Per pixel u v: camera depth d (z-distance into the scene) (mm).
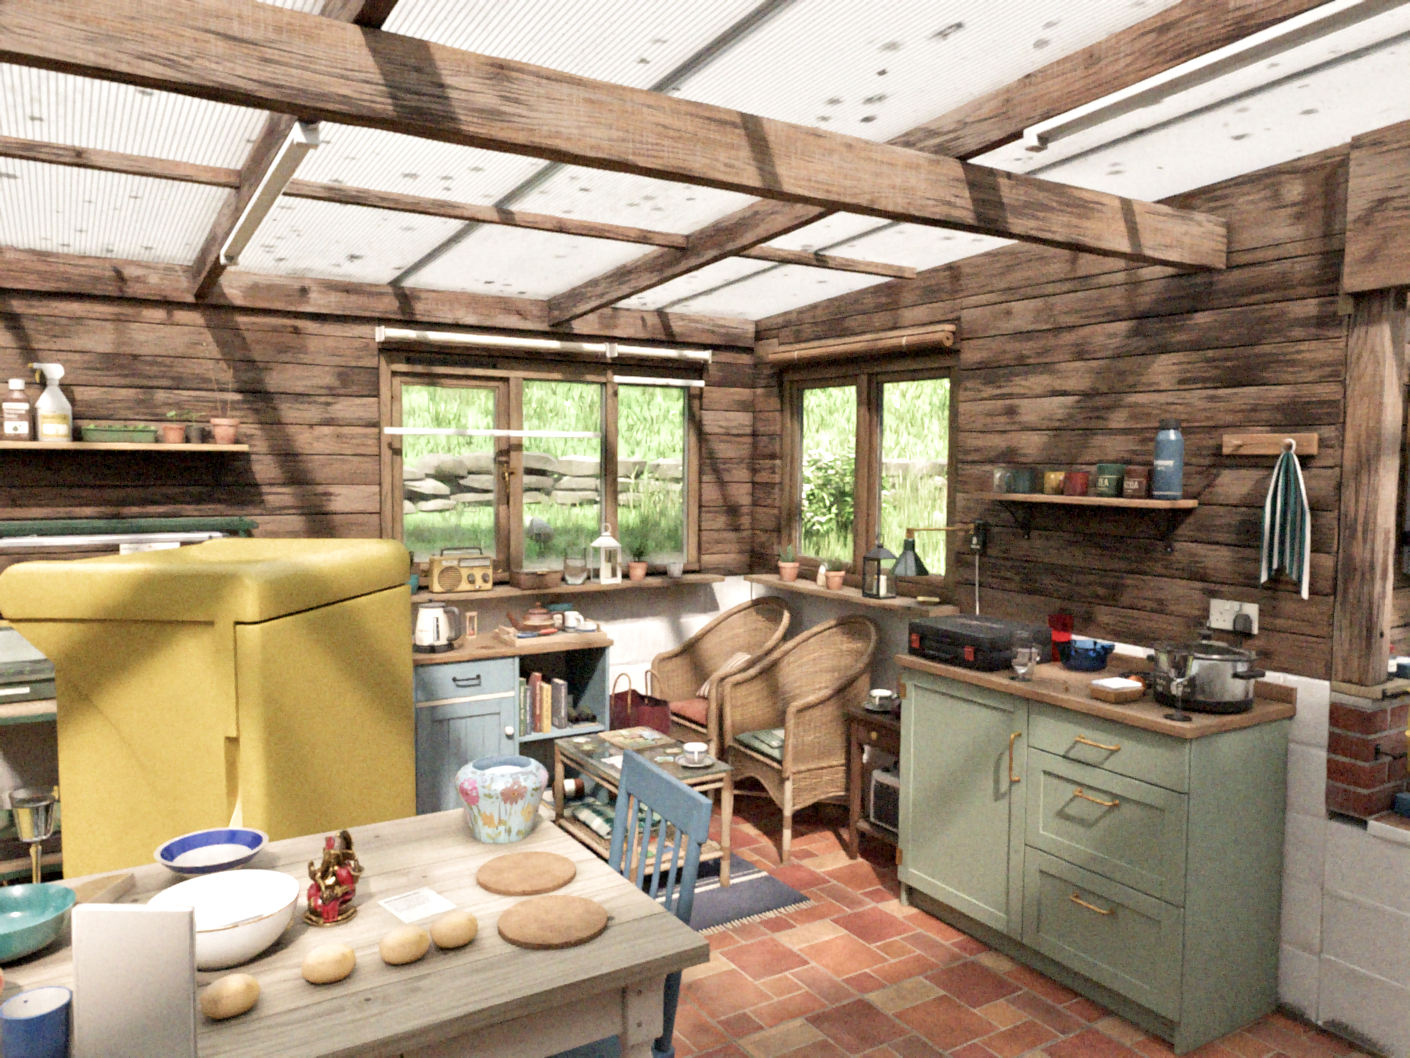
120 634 2516
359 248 3651
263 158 2493
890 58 2210
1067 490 3419
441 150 2698
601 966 1668
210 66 1624
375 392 4215
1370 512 2776
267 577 2495
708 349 5046
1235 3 1897
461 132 1840
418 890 1948
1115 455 3437
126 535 3471
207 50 1620
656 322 4850
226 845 2045
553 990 1602
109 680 2528
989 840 3302
